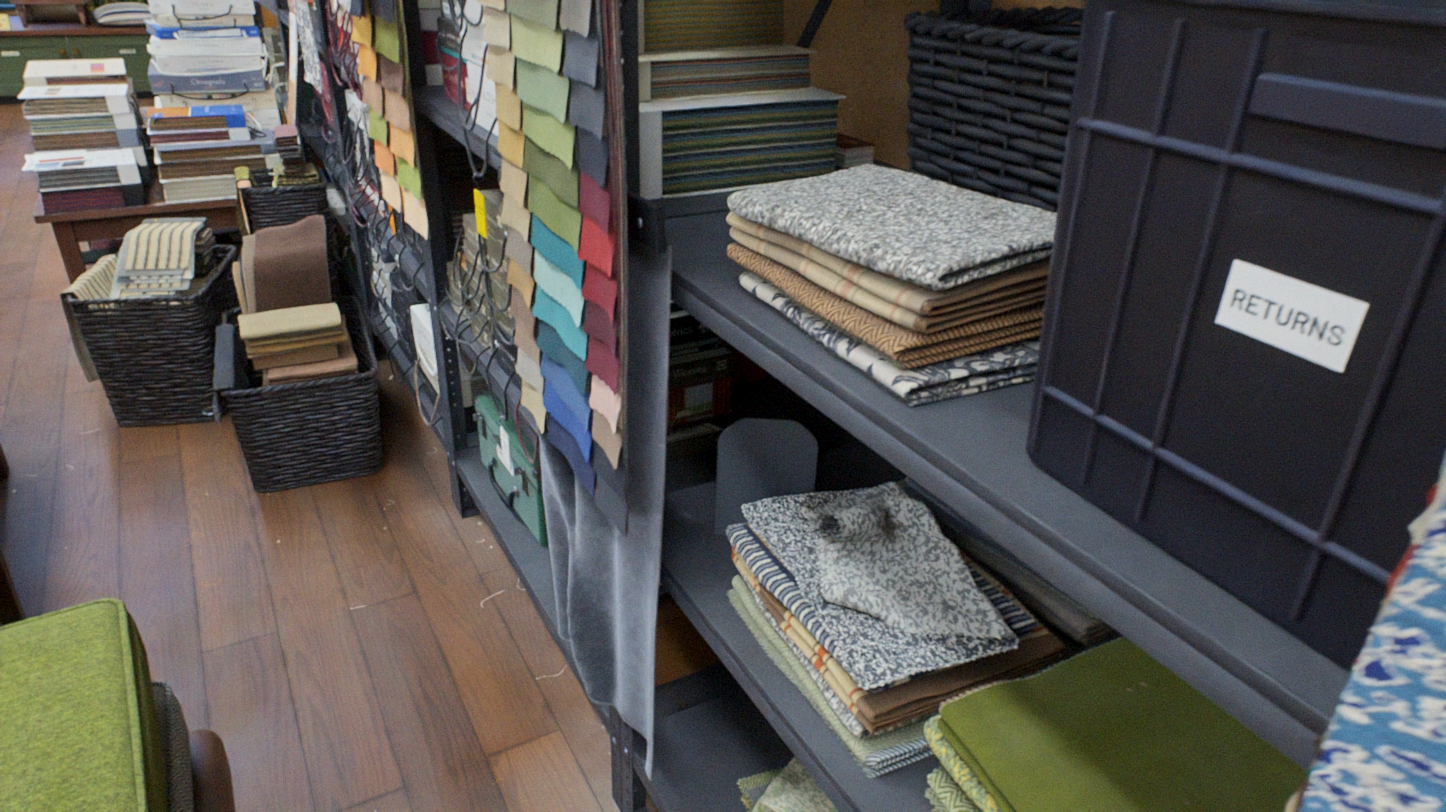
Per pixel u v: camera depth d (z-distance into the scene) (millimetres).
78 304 2250
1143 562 505
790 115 1142
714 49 1144
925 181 811
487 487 1946
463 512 2125
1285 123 401
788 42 1583
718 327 834
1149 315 483
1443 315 364
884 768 819
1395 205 368
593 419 981
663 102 1094
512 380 1570
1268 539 452
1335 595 429
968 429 630
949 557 927
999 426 635
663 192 1108
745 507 992
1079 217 509
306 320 2112
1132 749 703
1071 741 706
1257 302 428
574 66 794
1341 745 207
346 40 2272
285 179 2652
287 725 1574
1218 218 437
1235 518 466
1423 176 360
